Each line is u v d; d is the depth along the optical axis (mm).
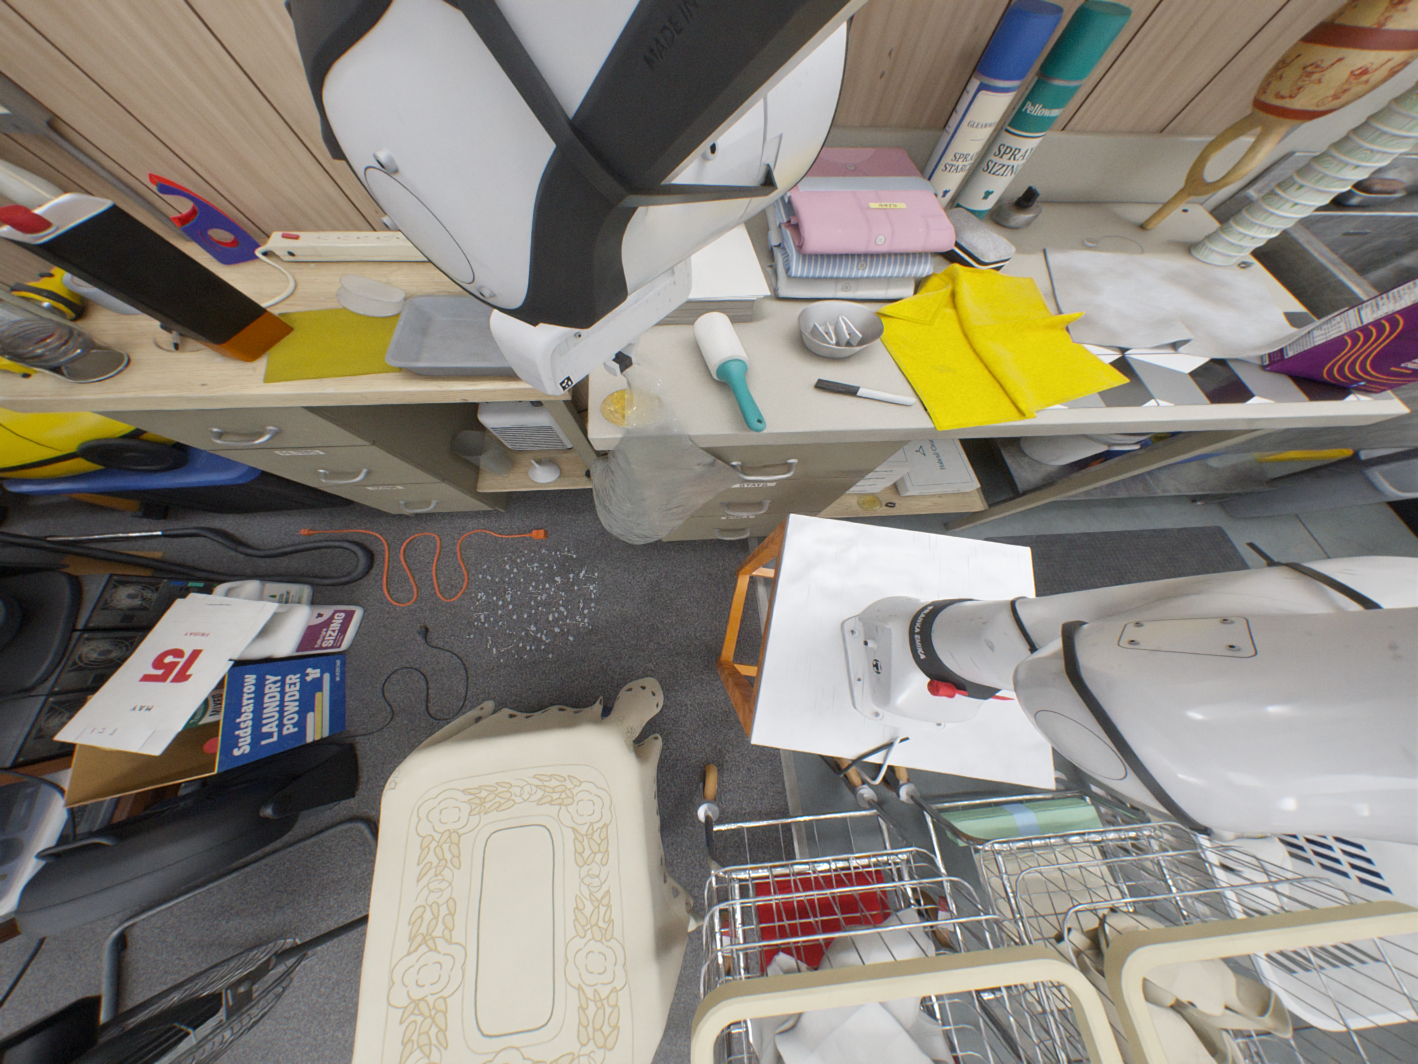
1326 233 715
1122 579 1316
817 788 1044
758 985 428
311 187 610
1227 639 152
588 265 108
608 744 724
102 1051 576
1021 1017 883
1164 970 570
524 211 93
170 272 463
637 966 603
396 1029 574
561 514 1332
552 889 660
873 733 460
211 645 859
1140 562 1345
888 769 996
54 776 824
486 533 1293
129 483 918
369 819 977
